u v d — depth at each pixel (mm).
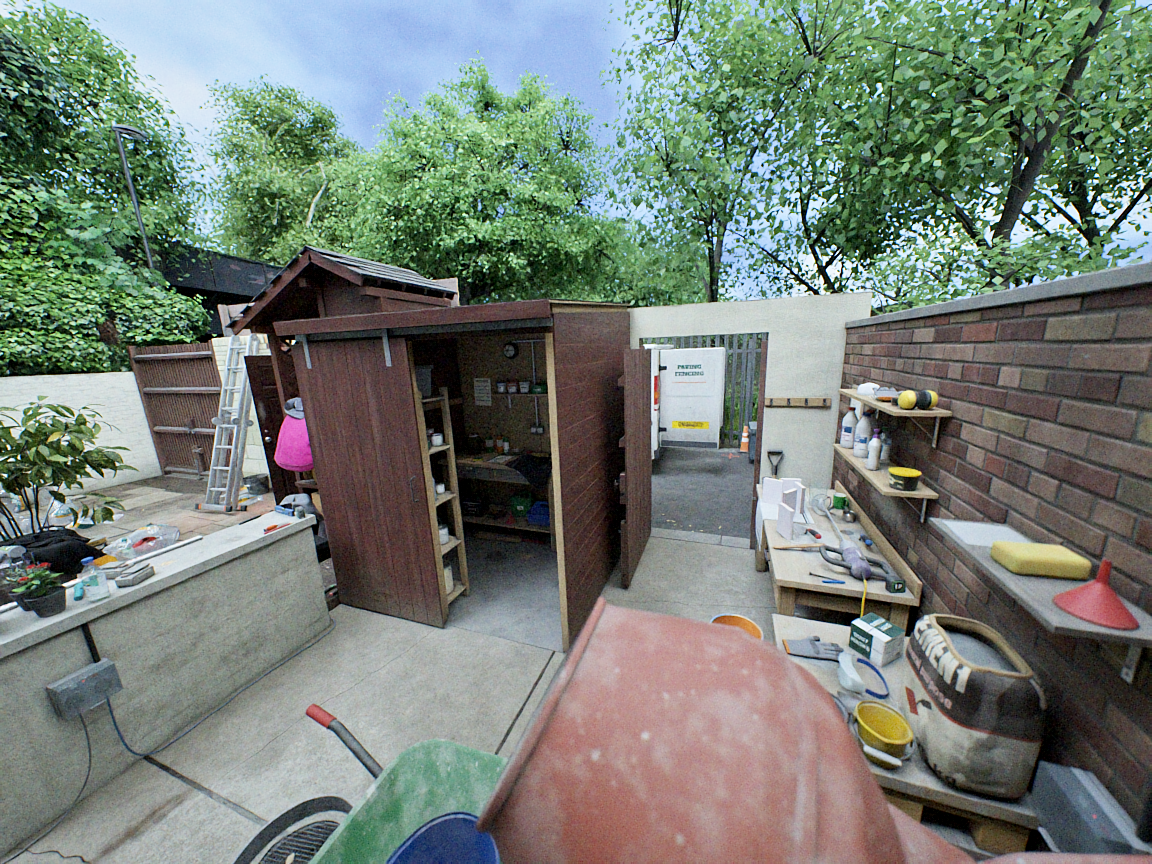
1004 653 1132
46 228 6195
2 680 1551
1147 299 874
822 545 2075
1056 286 1101
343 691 2284
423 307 3865
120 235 7103
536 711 874
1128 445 901
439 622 2761
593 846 477
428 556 2658
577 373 2402
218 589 2208
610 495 3222
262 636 2433
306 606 2685
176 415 6528
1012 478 1257
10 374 5570
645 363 3384
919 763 1199
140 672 1922
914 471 1745
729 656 625
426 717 2099
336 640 2703
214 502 5162
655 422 5635
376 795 1226
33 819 1634
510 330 2148
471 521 4085
